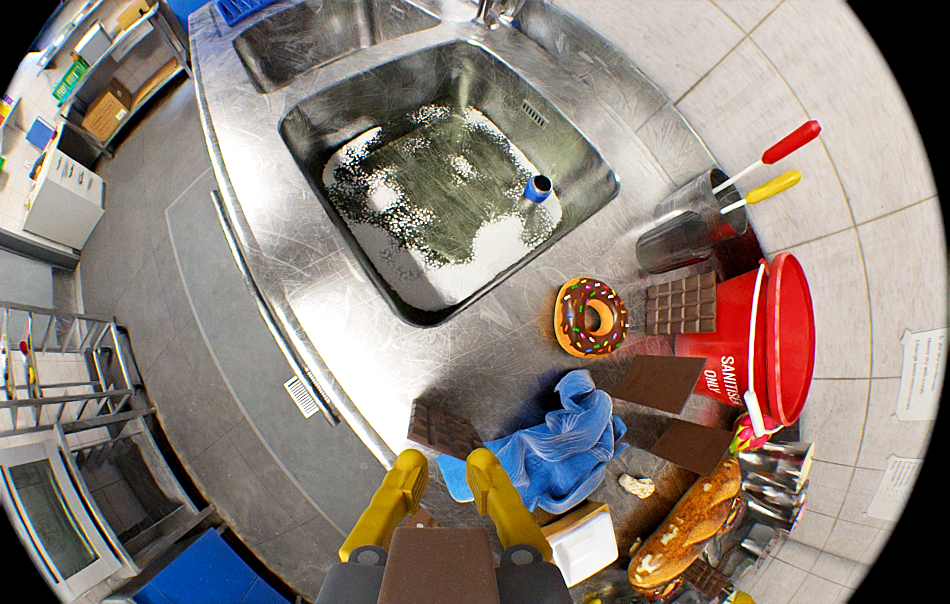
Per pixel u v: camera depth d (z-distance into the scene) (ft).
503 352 1.025
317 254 0.994
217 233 3.705
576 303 0.935
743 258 1.052
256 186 0.997
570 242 1.114
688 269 1.191
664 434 1.045
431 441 0.607
